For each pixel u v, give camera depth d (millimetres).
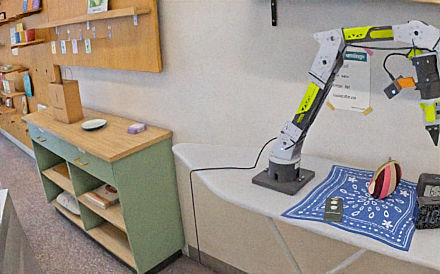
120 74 1899
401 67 954
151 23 1527
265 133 1383
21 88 3025
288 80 1240
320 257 1387
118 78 1923
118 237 2064
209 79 1484
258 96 1349
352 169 1079
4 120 3888
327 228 809
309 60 1160
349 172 1061
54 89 1948
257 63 1303
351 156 1165
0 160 3507
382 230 769
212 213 1752
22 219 2396
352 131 1136
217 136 1559
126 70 1851
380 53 986
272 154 1011
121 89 1935
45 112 2254
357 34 733
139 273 1752
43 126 1960
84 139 1706
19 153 3681
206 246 1880
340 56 777
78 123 1961
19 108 3244
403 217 803
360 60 1038
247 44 1304
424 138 966
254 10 1234
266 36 1239
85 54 1989
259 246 1607
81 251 2068
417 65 665
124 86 1907
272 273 1608
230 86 1423
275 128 1344
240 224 1643
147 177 1687
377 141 1083
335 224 819
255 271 1684
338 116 1154
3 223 965
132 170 1606
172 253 1930
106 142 1650
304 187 1004
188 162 1214
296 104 1250
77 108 1995
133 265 1817
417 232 736
